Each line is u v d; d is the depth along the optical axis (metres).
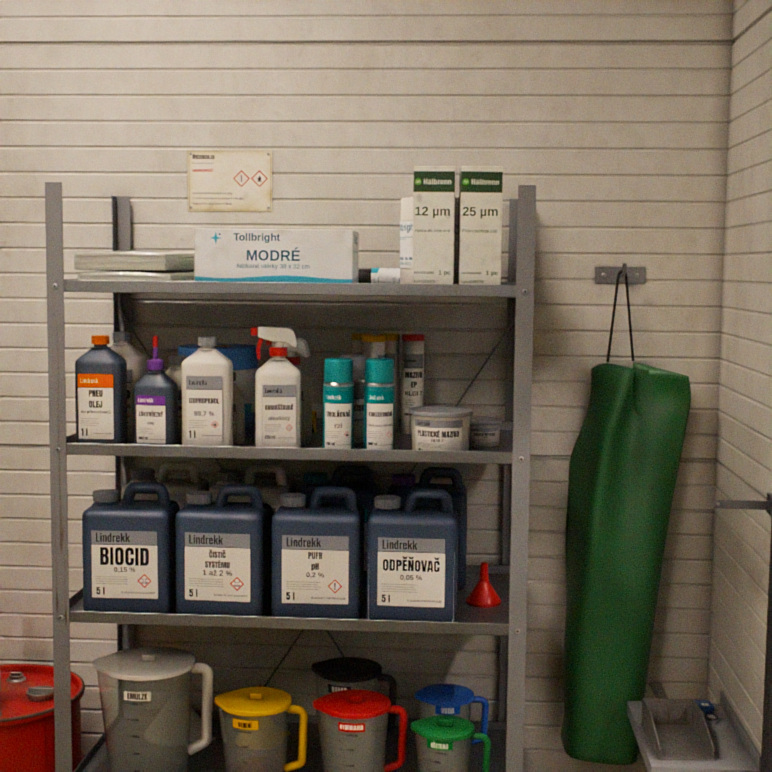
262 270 2.497
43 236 2.996
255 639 3.065
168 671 2.631
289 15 2.902
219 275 2.501
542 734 3.039
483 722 2.838
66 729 2.574
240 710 2.594
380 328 2.965
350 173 2.931
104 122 2.959
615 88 2.867
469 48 2.880
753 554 2.542
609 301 2.919
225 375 2.515
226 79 2.926
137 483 2.606
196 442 2.527
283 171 2.940
